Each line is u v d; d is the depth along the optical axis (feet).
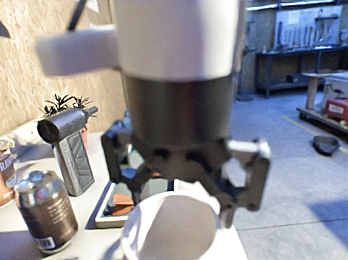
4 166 1.176
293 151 7.000
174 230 0.784
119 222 0.966
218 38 0.311
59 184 0.837
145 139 0.423
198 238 0.767
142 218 0.683
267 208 4.734
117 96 5.871
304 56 14.743
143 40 0.311
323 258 3.555
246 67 14.851
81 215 1.081
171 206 0.727
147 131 0.406
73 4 3.529
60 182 0.849
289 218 4.412
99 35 0.376
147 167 0.549
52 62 0.344
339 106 7.327
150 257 0.773
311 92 8.832
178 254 0.795
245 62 14.717
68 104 2.995
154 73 0.332
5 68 1.893
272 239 3.986
